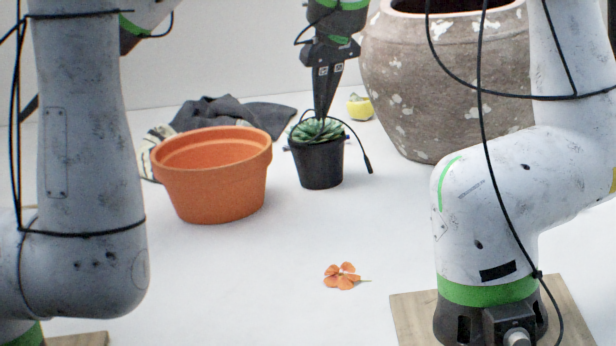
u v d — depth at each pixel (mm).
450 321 1499
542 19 1494
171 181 1875
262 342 1564
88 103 1252
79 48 1235
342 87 2574
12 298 1301
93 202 1266
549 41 1495
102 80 1260
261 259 1798
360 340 1560
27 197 2072
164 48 2461
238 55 2502
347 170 2121
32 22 1236
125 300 1315
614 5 2611
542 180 1452
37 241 1297
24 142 2348
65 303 1300
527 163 1448
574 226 1862
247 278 1740
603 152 1520
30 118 2461
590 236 1826
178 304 1672
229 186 1889
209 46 2480
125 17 1668
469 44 1976
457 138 2057
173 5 1692
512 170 1433
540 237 1830
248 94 2542
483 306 1469
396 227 1886
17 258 1291
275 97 2532
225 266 1780
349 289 1694
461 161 1423
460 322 1496
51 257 1284
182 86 2504
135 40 1711
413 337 1536
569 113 1506
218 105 2335
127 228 1298
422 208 1951
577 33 1488
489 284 1455
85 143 1256
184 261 1802
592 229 1849
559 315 1473
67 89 1243
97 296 1295
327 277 1709
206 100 2379
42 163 1267
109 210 1277
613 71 1523
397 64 2003
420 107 2022
